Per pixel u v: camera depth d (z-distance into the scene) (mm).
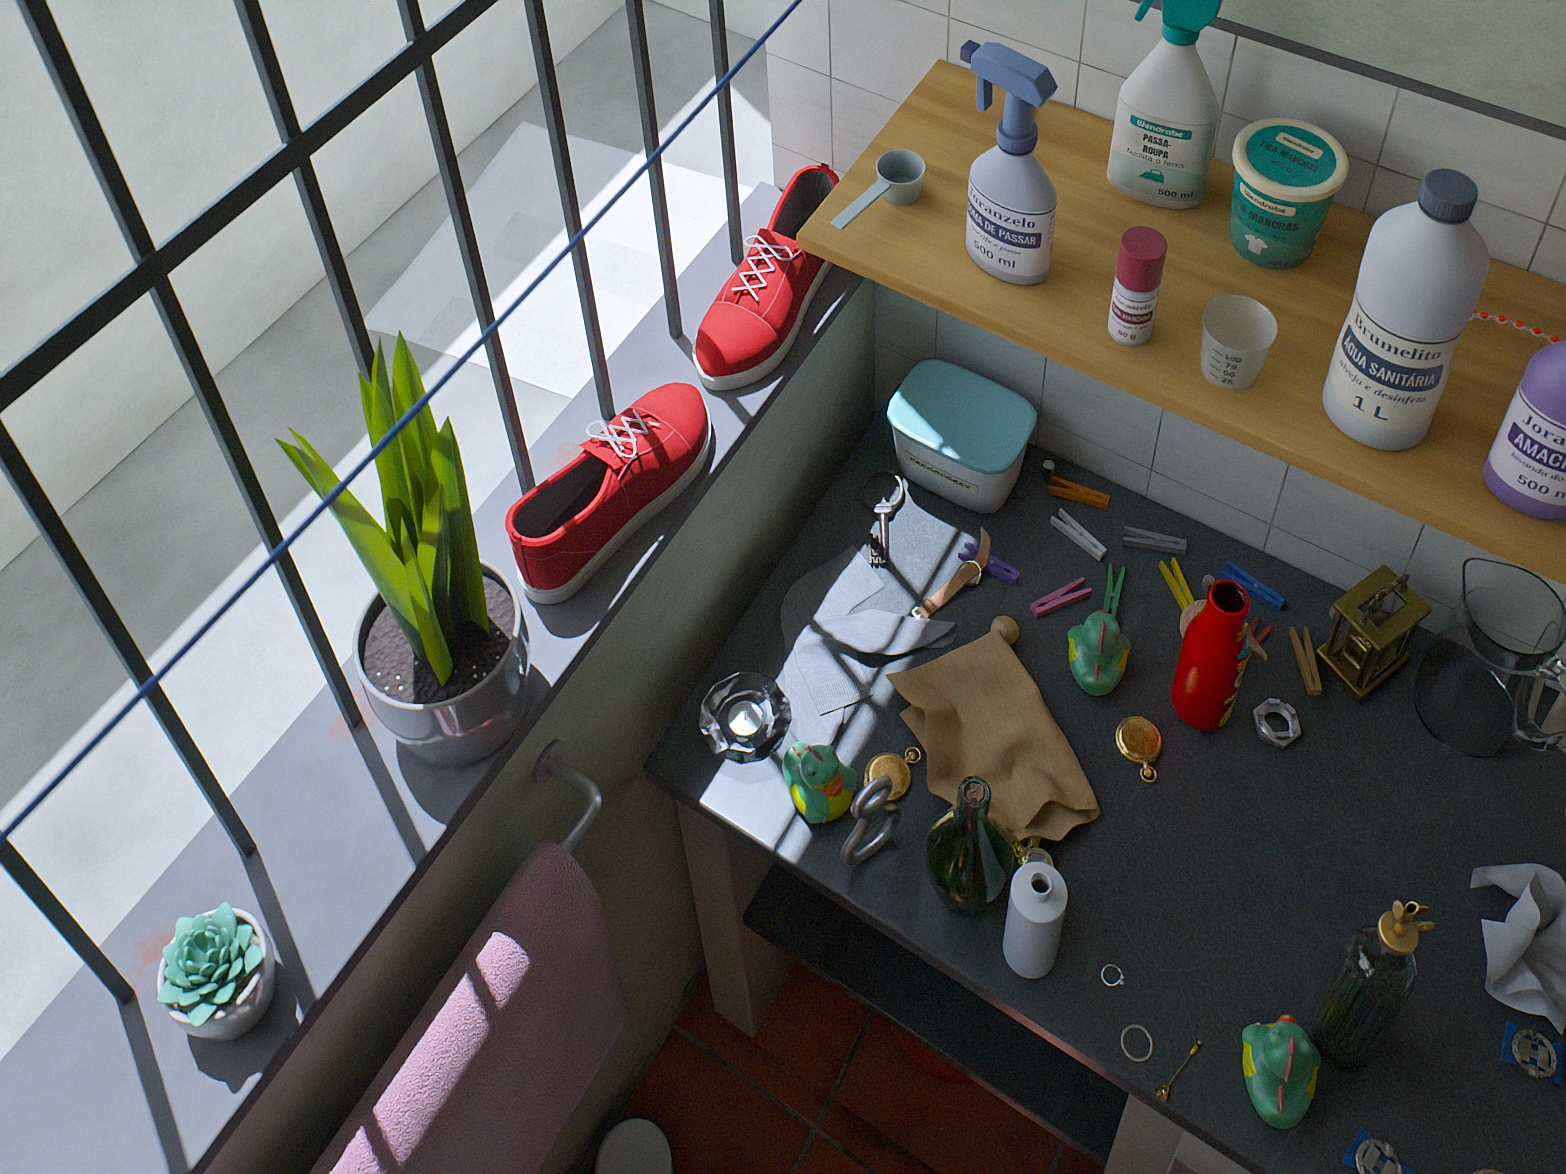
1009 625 1705
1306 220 1329
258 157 3160
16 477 950
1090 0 1474
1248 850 1538
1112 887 1515
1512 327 1322
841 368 1914
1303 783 1589
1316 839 1545
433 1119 1286
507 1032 1356
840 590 1774
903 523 1844
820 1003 2181
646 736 1721
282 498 3013
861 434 2073
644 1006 2021
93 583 1038
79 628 2806
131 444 3097
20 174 2657
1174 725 1641
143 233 979
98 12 2695
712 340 1659
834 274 1804
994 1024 1793
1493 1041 1401
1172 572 1783
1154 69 1365
